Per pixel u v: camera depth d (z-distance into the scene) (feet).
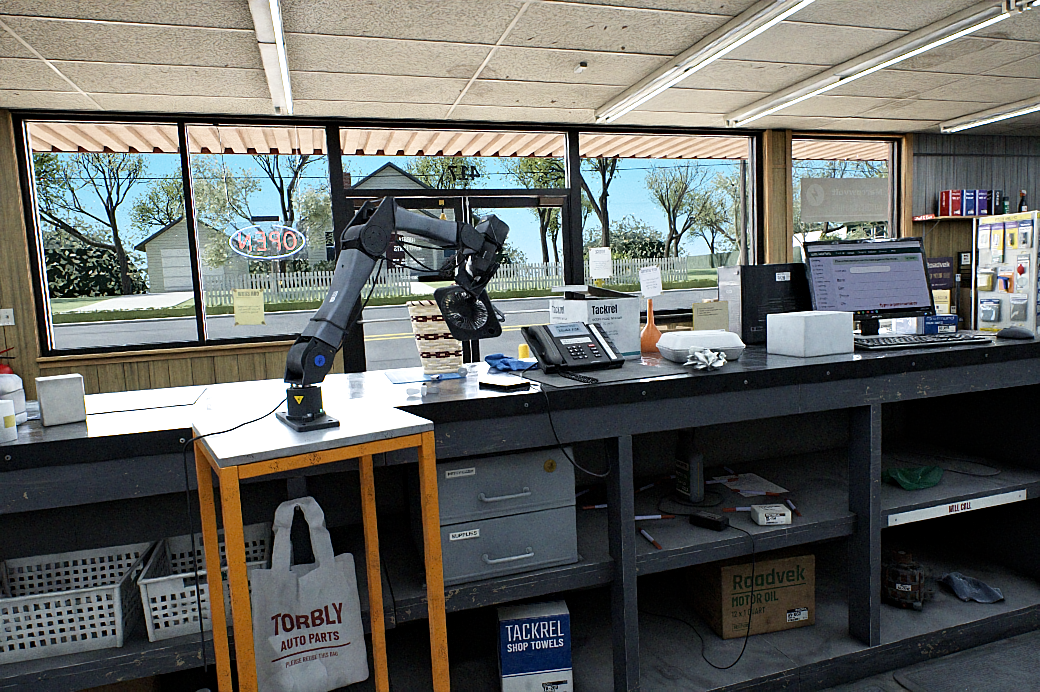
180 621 4.870
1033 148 23.779
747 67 14.257
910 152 22.069
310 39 11.531
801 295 8.104
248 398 5.716
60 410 4.881
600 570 5.807
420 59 12.766
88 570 5.387
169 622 4.845
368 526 4.807
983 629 7.062
